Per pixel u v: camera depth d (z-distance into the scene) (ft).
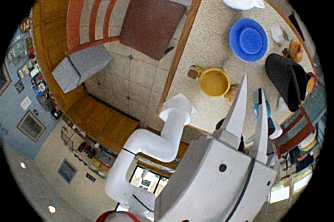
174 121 1.266
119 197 0.612
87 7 2.301
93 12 0.971
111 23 2.952
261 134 0.254
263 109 0.297
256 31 0.393
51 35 1.937
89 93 7.449
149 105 5.707
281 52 0.455
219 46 0.845
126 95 5.810
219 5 0.523
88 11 2.487
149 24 1.560
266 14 0.295
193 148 0.274
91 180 4.664
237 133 0.256
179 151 6.363
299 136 0.632
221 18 0.621
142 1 1.207
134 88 5.191
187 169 0.217
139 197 0.673
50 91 3.458
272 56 0.524
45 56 2.278
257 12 0.353
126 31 1.784
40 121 3.948
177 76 1.300
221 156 0.181
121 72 4.718
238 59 0.840
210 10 0.604
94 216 2.778
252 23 0.381
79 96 6.456
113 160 5.435
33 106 3.072
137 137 0.978
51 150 4.430
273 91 0.806
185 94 1.453
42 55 2.030
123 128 6.144
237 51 0.620
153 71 4.128
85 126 5.340
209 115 1.555
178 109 1.361
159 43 1.818
